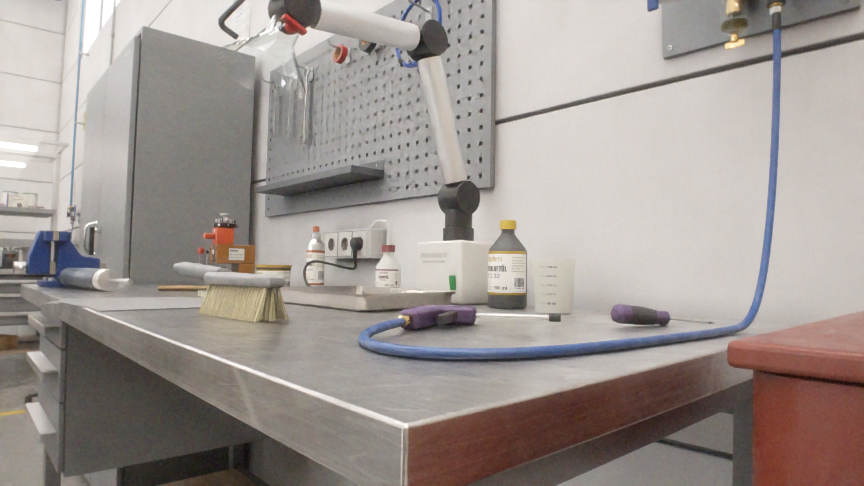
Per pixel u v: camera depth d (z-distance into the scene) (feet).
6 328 20.479
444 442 0.878
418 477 0.839
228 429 5.126
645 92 3.229
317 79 6.139
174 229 6.463
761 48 2.761
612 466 3.279
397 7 4.994
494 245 3.371
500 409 0.971
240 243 7.009
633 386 1.297
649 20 3.225
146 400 4.649
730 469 2.784
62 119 21.194
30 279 14.328
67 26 21.661
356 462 0.913
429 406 0.937
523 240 3.866
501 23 4.108
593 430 1.175
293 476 6.163
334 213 5.741
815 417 0.869
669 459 3.024
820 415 0.864
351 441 0.926
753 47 2.790
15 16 20.815
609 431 1.221
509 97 4.019
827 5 2.518
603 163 3.420
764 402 0.945
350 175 4.952
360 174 4.891
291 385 1.095
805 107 2.604
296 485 6.104
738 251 2.809
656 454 3.081
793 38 2.652
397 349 1.443
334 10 3.110
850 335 1.053
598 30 3.483
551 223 3.694
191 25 9.604
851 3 2.446
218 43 8.540
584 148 3.527
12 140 14.481
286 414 1.101
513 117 4.003
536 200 3.796
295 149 6.332
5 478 7.519
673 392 1.443
